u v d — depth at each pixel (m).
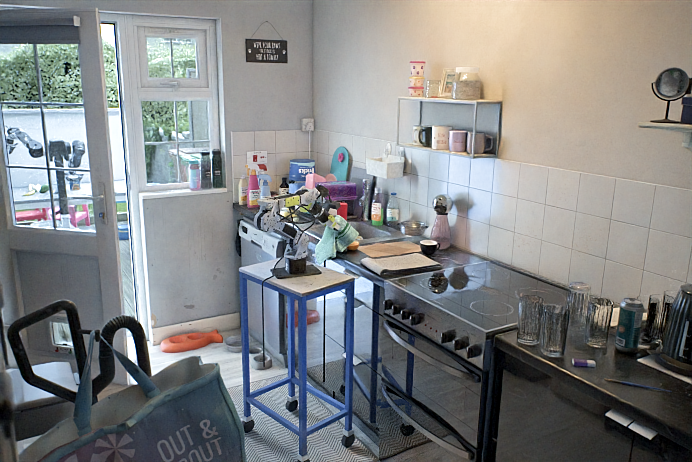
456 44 2.848
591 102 2.250
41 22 2.947
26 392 2.145
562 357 1.822
